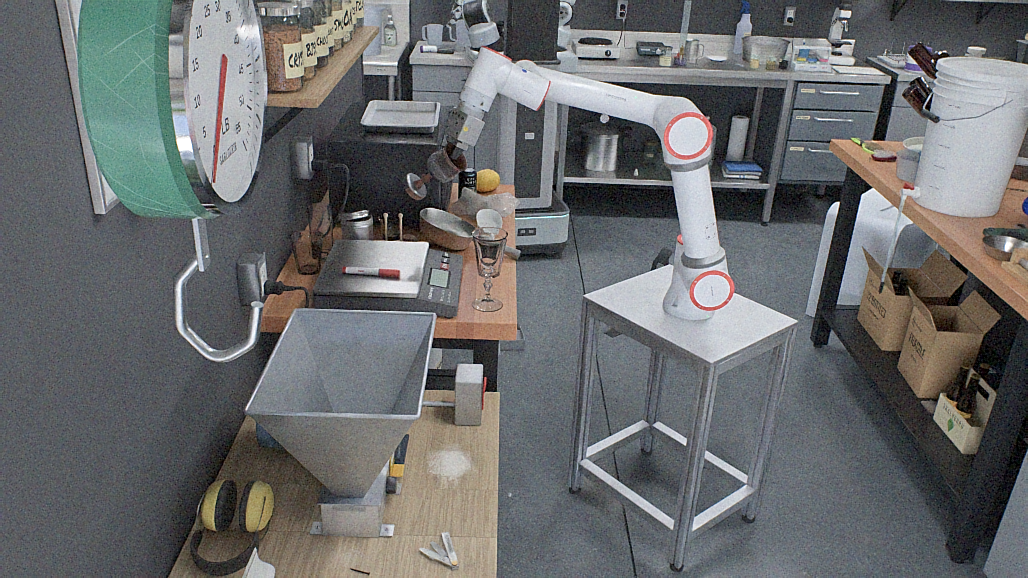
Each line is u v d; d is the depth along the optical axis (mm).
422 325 1662
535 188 4387
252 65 572
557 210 4468
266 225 2046
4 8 943
